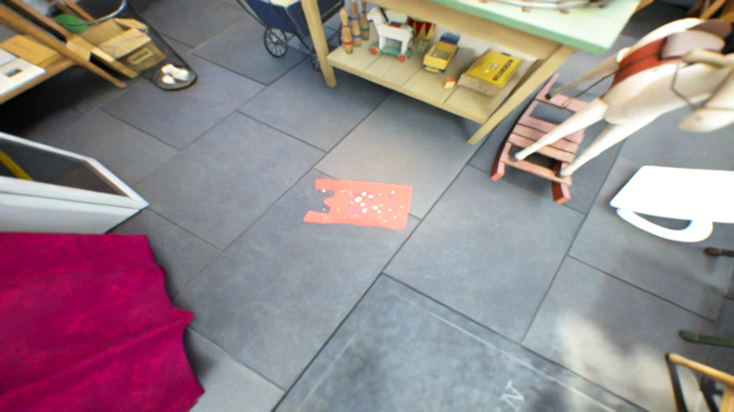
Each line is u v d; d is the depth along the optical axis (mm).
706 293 874
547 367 780
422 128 1131
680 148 1111
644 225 946
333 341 798
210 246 909
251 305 836
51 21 1037
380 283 869
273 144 1085
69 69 1235
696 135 1141
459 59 1013
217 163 1044
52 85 1193
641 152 1100
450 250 918
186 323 732
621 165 1071
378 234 937
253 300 842
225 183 1008
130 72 1193
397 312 834
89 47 1126
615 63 752
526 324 827
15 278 501
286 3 1086
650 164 1076
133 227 932
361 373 766
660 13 1488
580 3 536
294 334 805
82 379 492
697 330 828
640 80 583
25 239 552
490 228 953
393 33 895
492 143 1105
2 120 1110
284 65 1270
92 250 669
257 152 1068
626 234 953
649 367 785
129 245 776
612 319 837
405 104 1183
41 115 1124
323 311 832
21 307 482
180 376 667
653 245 938
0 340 438
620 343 810
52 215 721
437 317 830
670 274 897
